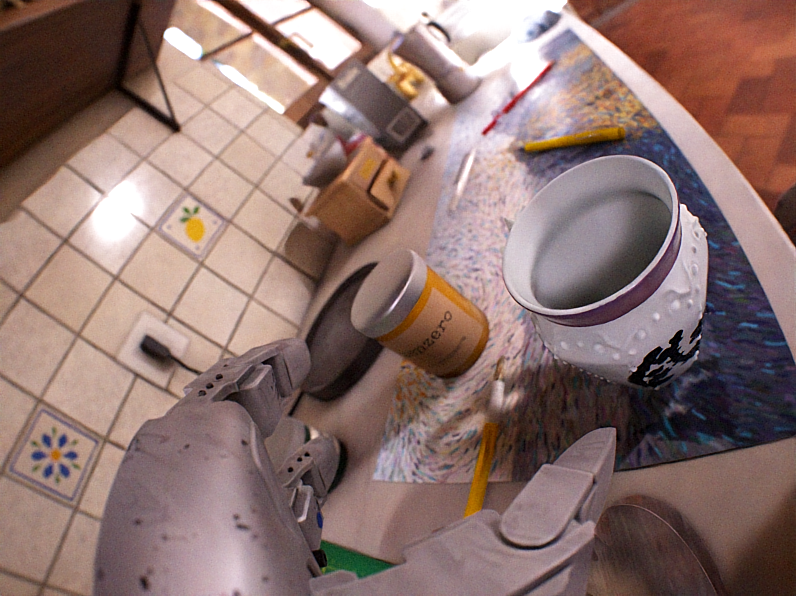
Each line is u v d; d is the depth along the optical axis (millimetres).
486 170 408
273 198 665
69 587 235
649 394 142
